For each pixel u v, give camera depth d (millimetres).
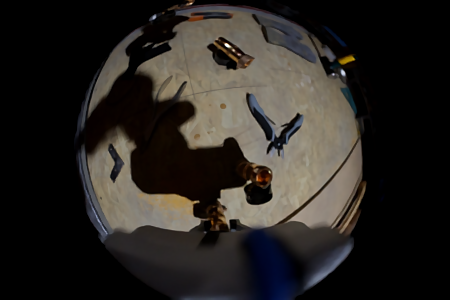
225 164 215
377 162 960
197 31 189
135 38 125
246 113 224
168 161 191
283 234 94
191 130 200
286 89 251
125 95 158
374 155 941
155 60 170
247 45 224
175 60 184
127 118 164
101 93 126
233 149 219
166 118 188
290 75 256
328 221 312
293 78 259
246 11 218
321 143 286
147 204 178
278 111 243
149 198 179
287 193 254
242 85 222
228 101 215
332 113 310
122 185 162
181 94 189
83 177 104
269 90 238
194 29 186
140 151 170
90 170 125
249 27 226
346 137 346
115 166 155
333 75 284
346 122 352
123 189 163
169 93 187
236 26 216
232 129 218
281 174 247
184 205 198
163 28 156
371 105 819
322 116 289
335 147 312
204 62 200
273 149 226
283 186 250
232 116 218
